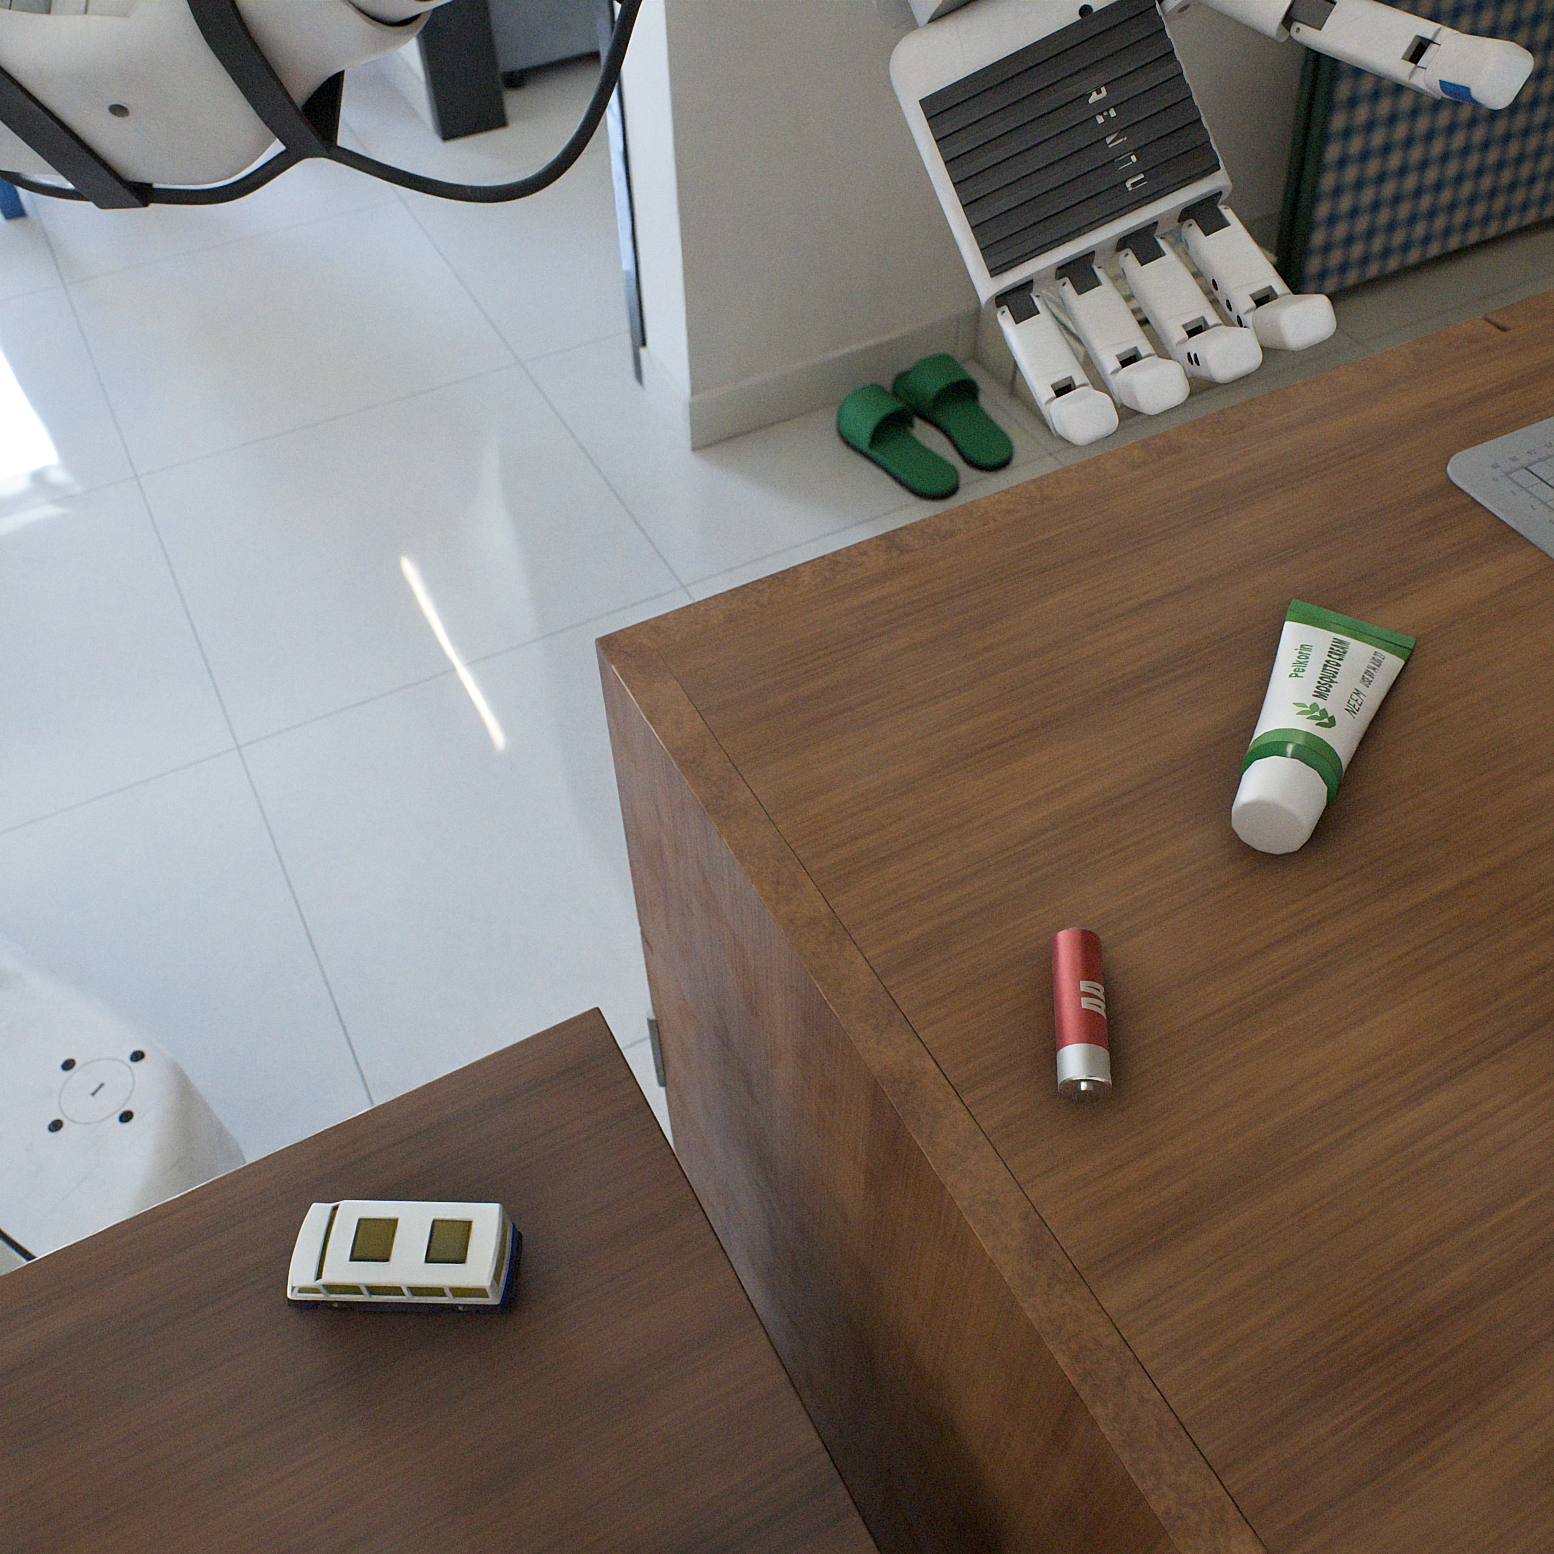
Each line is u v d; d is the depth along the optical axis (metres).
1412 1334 0.344
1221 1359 0.341
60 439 2.079
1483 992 0.407
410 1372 0.456
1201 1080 0.389
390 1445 0.442
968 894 0.431
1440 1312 0.348
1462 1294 0.350
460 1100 0.519
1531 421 0.585
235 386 2.162
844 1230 0.499
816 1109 0.468
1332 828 0.446
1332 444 0.576
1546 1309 0.348
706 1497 0.431
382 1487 0.434
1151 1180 0.371
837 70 1.745
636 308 2.029
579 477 2.007
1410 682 0.488
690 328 1.906
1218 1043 0.397
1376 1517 0.318
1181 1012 0.403
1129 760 0.466
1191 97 0.403
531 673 1.753
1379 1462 0.325
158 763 1.662
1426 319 2.249
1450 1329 0.345
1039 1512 0.406
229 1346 0.462
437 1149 0.506
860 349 2.064
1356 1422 0.331
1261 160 2.211
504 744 1.676
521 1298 0.471
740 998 0.510
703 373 1.970
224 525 1.946
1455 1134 0.378
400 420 2.100
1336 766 0.430
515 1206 0.492
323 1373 0.456
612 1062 0.529
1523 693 0.484
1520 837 0.443
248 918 1.516
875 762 0.466
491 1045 1.412
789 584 0.528
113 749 1.677
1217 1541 0.315
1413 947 0.417
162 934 1.503
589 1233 0.486
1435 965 0.413
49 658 1.779
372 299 2.320
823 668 0.495
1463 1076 0.389
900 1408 0.527
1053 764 0.465
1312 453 0.572
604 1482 0.434
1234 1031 0.399
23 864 1.566
